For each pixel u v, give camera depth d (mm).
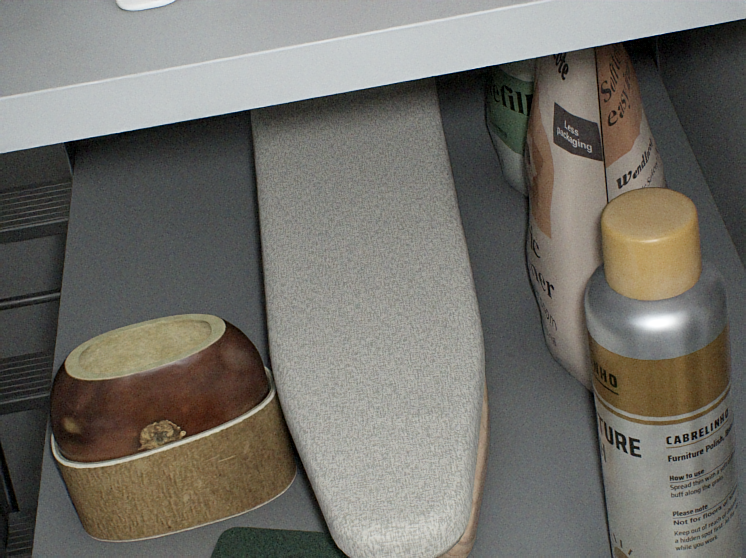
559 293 899
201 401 854
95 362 877
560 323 909
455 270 844
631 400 714
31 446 2608
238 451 872
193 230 1105
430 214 885
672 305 691
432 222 879
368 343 809
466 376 781
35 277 2437
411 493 725
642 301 693
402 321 818
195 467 868
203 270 1069
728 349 716
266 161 951
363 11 526
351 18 524
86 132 527
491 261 1029
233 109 526
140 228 1117
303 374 799
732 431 740
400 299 832
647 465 731
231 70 519
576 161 836
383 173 922
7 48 543
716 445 731
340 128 965
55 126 525
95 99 521
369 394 780
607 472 756
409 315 821
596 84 794
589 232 856
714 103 1107
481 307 996
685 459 727
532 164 888
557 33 520
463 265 849
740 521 780
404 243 868
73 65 527
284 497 896
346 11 528
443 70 524
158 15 545
